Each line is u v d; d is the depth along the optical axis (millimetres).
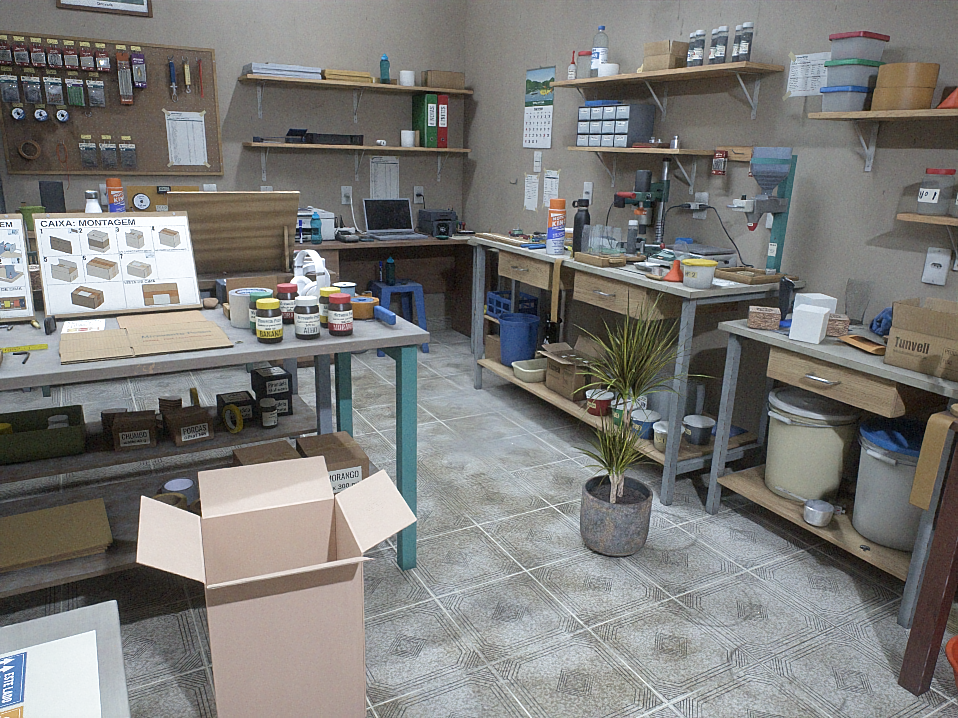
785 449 2507
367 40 4585
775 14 2796
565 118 4035
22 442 2492
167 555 1483
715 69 2809
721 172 3050
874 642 2053
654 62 3165
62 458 2550
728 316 3183
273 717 1623
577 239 3179
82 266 2153
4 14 3670
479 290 3916
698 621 2121
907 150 2421
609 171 3711
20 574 1872
